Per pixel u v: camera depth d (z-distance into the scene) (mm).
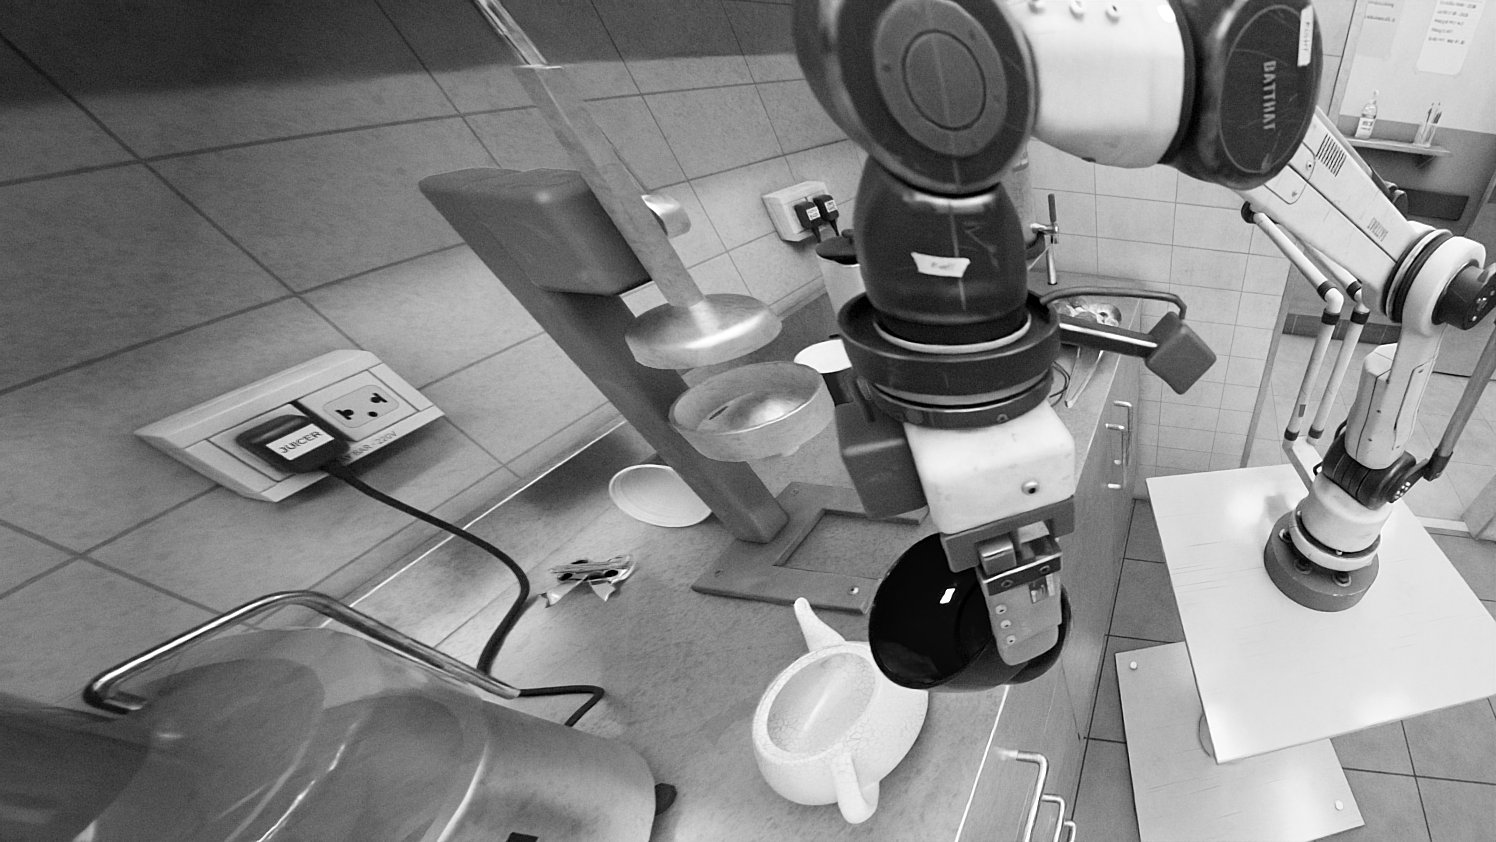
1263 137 153
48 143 247
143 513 293
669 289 326
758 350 758
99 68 258
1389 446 458
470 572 455
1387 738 1280
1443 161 2321
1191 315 1304
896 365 130
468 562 453
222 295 314
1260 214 701
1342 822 1118
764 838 358
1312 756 1222
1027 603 191
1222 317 1300
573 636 456
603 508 567
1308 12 135
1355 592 604
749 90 701
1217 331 1331
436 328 425
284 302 341
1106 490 1035
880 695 367
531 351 497
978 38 98
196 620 317
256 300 329
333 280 363
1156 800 1124
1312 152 216
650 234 304
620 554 528
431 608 430
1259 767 1194
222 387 319
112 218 270
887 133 99
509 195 266
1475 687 568
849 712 424
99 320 270
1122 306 1117
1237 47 129
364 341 384
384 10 366
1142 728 1241
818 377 426
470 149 430
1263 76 139
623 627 467
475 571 459
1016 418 160
